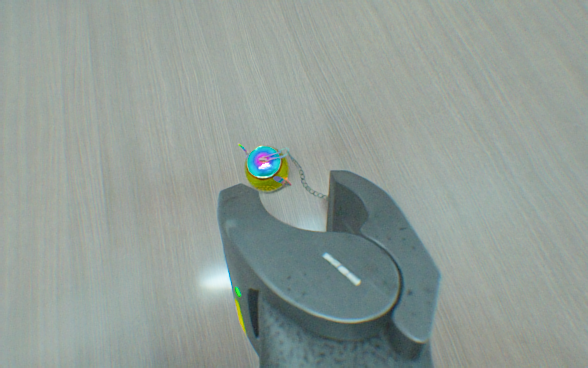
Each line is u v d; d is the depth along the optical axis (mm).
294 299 92
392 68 283
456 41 285
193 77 303
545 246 222
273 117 279
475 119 258
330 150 263
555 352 201
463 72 274
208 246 247
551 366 199
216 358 221
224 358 220
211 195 261
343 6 312
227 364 219
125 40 329
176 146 280
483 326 210
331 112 275
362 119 269
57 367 230
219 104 290
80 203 272
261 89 291
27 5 363
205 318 230
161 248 251
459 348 207
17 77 328
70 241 261
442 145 254
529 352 202
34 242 264
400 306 88
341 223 173
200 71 305
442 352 207
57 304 245
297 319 94
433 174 247
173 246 250
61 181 281
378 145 260
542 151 244
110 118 298
